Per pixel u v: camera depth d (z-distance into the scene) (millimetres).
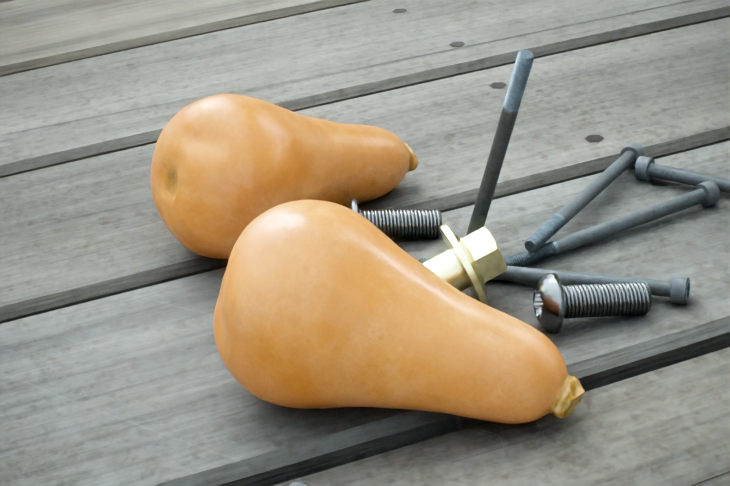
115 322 546
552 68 749
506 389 447
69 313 555
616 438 453
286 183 555
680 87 712
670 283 521
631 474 436
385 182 609
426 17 839
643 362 501
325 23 844
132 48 847
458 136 680
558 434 458
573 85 726
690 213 587
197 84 771
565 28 802
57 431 483
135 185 661
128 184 662
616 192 610
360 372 450
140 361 519
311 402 461
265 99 742
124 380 508
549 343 456
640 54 758
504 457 449
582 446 451
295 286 444
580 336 509
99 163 687
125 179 668
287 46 813
